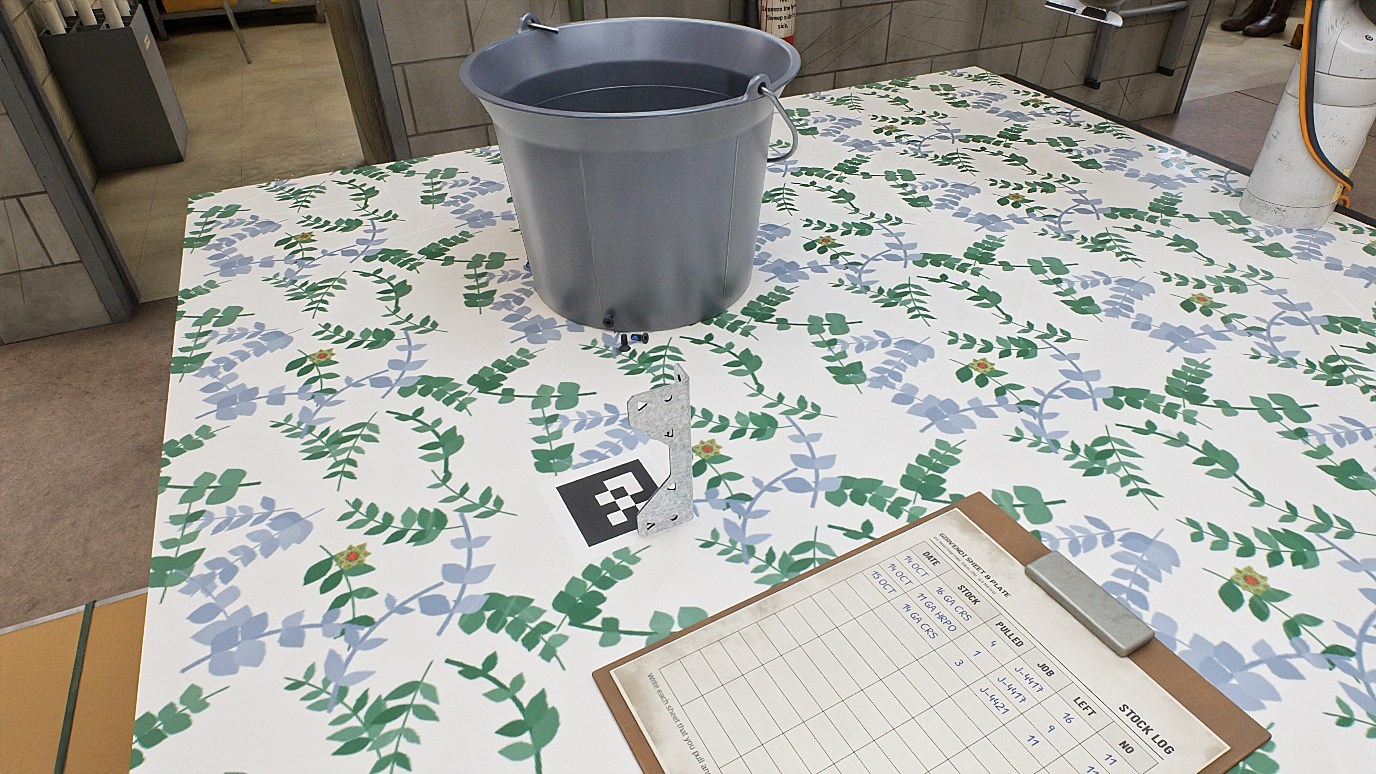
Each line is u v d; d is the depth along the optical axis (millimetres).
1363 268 906
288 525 626
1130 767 460
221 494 653
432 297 889
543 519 626
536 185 752
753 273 919
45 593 1649
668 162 711
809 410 725
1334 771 463
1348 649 525
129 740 1226
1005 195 1070
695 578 579
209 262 960
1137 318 834
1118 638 518
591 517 627
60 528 1789
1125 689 499
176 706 506
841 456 677
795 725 484
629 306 805
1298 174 950
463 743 484
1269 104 3783
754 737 478
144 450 1989
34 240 2252
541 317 853
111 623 1395
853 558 583
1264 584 567
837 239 980
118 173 3354
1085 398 733
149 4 4853
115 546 1745
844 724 484
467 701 506
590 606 561
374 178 1146
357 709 503
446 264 947
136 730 494
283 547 608
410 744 484
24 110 2087
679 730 482
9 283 2284
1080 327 823
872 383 755
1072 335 812
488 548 604
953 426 705
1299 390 737
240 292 904
